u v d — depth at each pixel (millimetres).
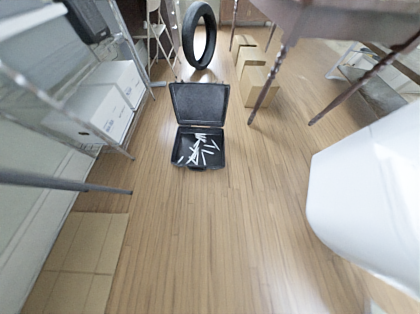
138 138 959
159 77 1435
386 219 325
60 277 506
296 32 444
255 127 1007
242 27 2483
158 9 1128
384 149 440
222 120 893
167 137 961
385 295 478
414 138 371
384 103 944
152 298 497
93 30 554
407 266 276
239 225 646
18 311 452
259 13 2134
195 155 854
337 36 461
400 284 308
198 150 878
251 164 834
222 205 701
